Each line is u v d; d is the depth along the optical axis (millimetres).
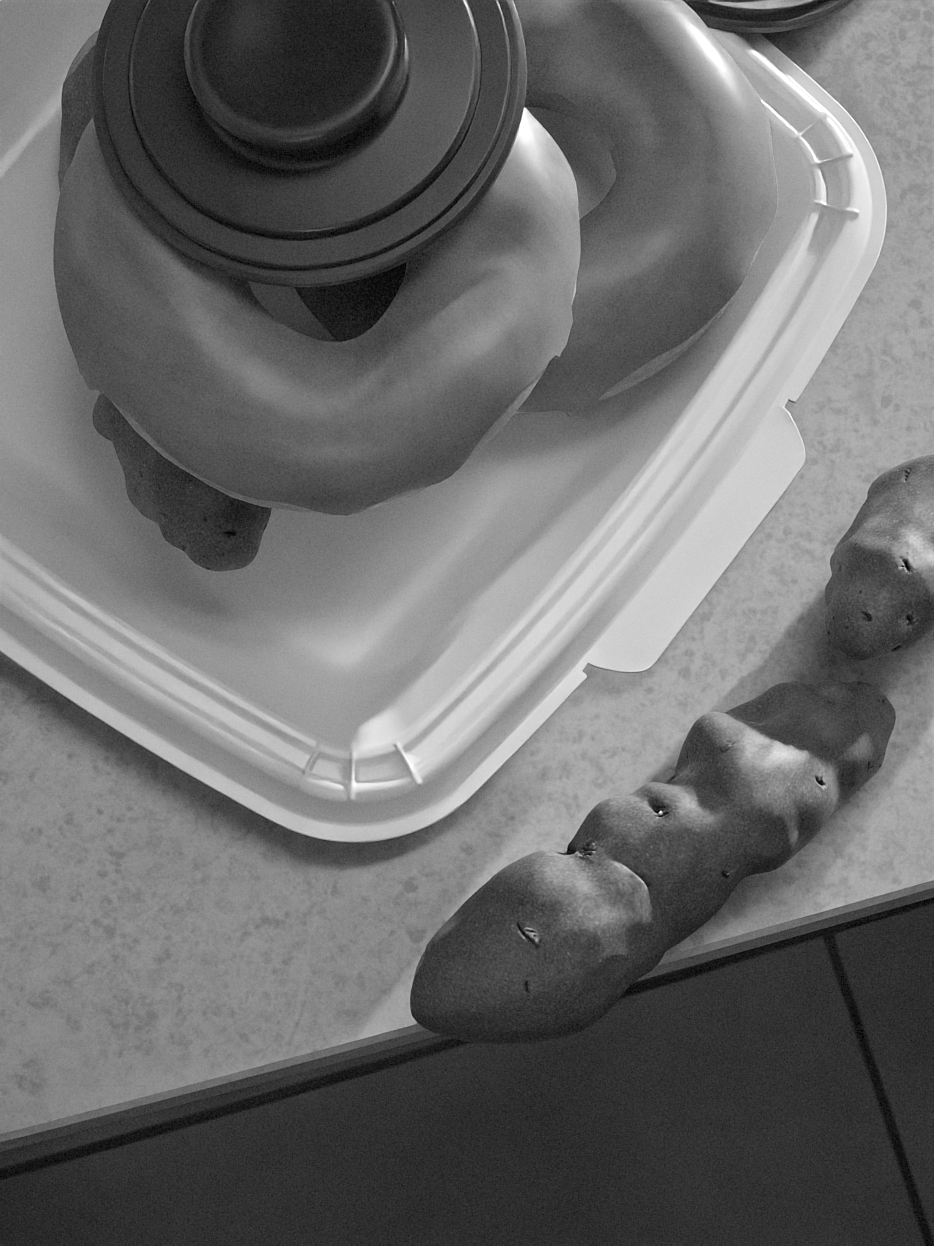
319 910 661
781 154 691
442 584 678
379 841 666
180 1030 653
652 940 633
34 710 666
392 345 612
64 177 630
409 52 605
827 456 694
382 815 651
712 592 685
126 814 663
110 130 612
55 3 692
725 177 652
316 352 614
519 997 628
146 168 610
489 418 614
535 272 617
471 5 610
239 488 614
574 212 624
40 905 656
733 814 636
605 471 676
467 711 653
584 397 660
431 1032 671
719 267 653
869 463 695
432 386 608
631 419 683
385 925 661
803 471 693
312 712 657
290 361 611
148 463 646
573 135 706
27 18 688
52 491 676
